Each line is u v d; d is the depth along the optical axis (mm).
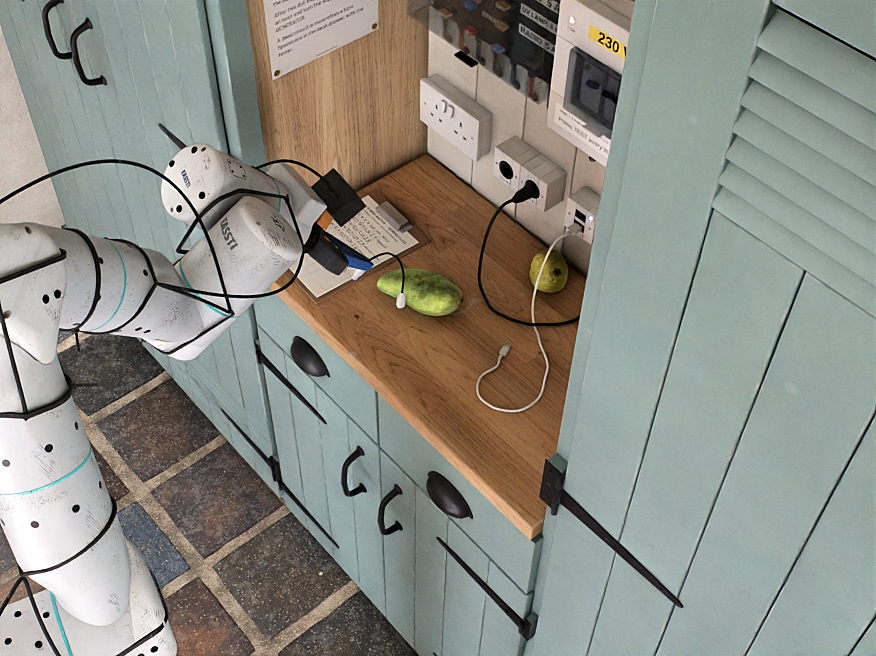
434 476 1714
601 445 1283
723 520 1164
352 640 2365
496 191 1936
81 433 1066
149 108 1905
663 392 1133
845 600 1068
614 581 1430
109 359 2866
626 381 1175
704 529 1208
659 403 1149
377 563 2194
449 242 1902
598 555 1428
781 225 900
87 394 2792
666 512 1245
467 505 1680
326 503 2261
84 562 1075
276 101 1737
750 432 1054
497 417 1661
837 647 1117
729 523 1158
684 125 917
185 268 1336
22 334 983
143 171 2106
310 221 1453
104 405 2769
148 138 1988
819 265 882
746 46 825
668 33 880
